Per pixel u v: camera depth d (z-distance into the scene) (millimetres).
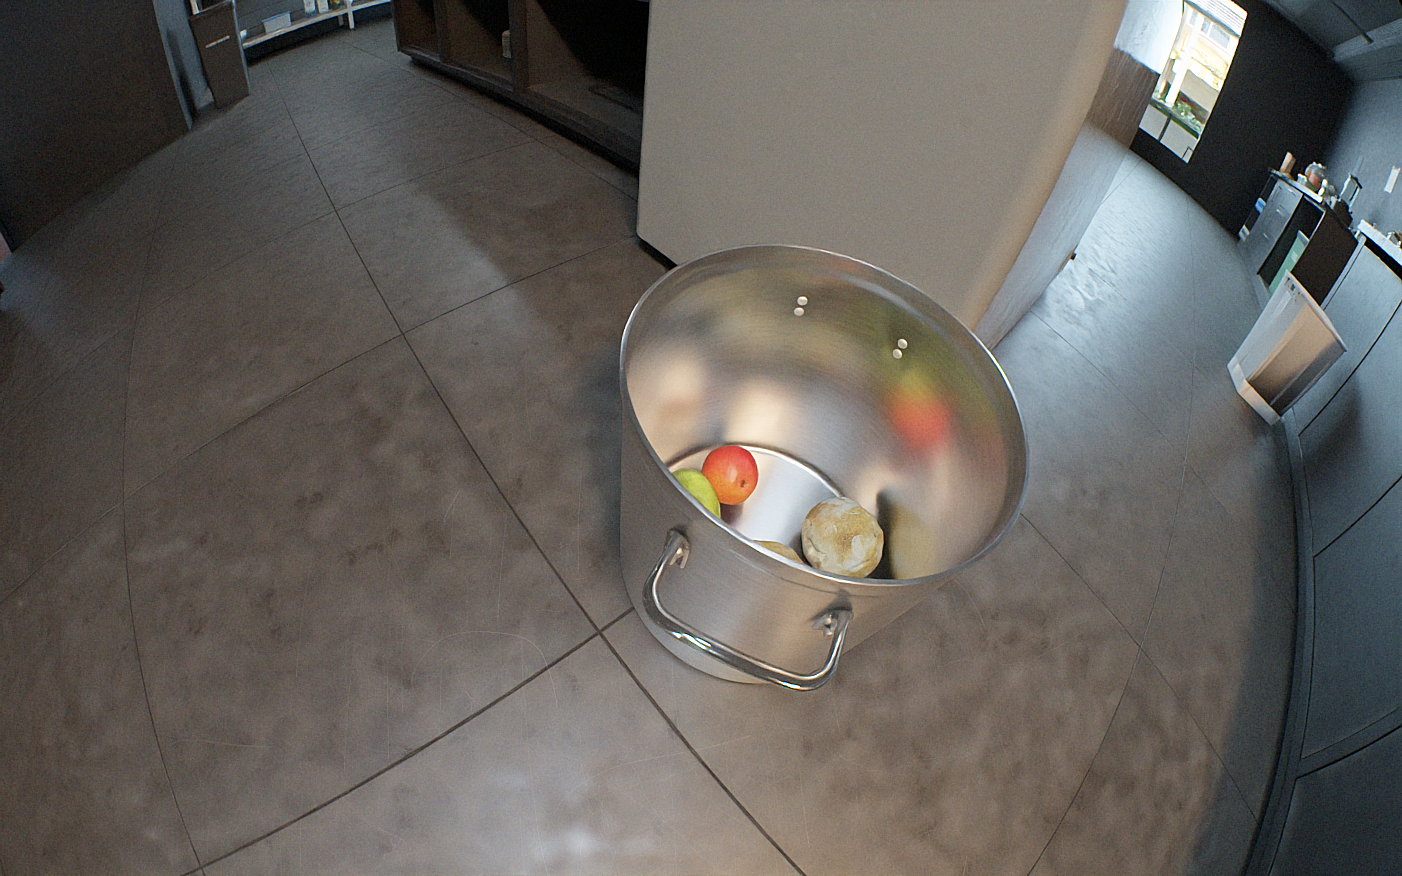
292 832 378
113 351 779
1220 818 329
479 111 1486
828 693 524
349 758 442
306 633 517
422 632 538
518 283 908
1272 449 848
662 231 878
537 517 637
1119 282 1218
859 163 513
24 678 357
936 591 601
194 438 664
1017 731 485
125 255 1028
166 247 1029
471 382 761
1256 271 1749
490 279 913
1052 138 326
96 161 1427
